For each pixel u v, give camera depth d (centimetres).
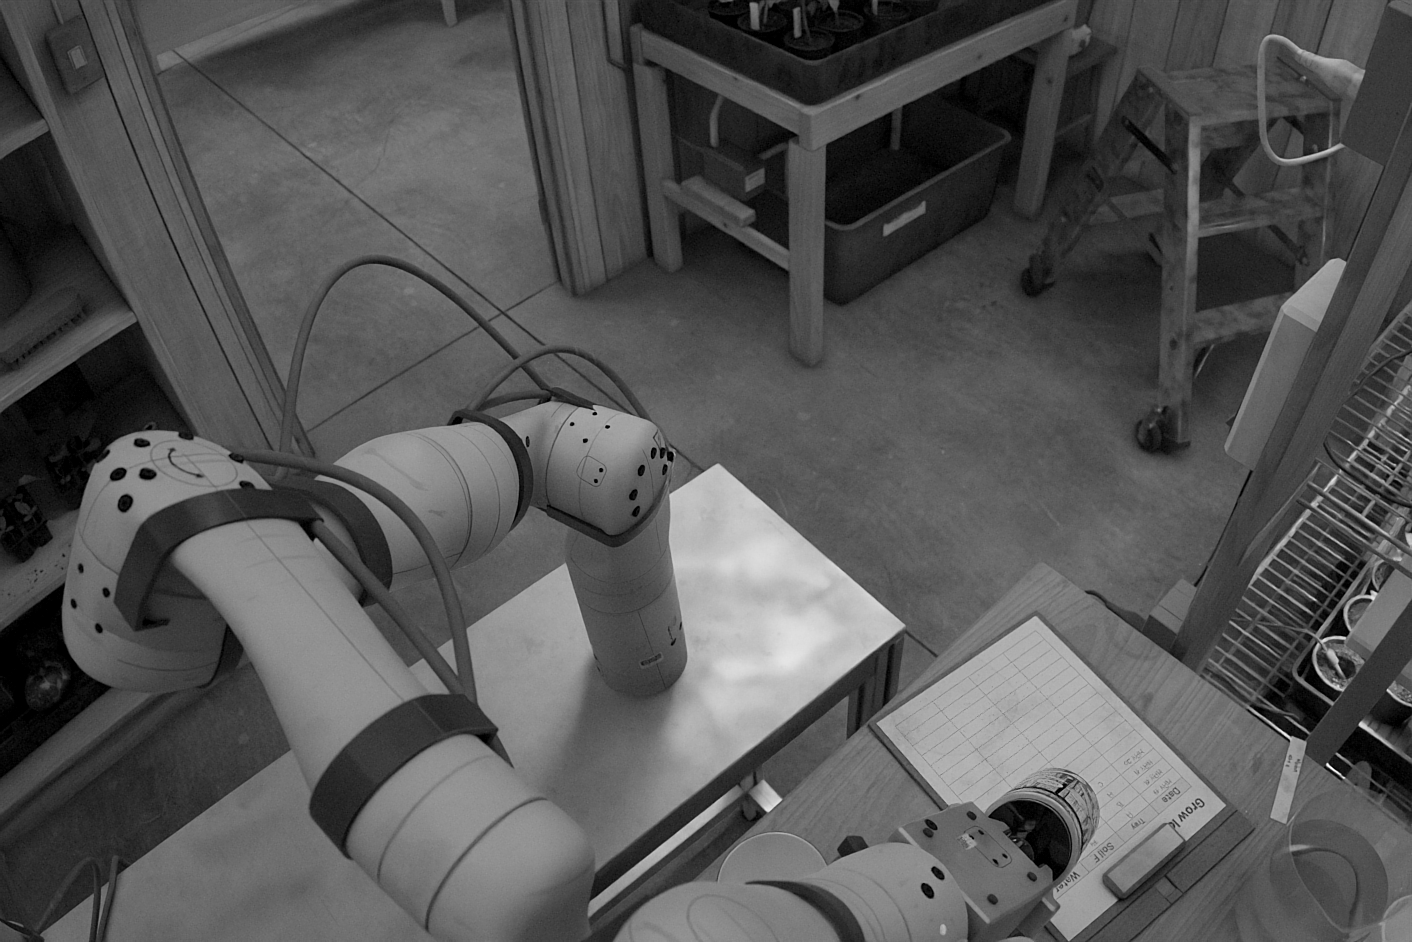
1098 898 96.1
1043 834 66.0
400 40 370.2
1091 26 296.7
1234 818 101.3
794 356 265.5
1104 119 314.7
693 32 218.6
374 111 337.2
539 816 39.1
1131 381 266.1
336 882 91.9
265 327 269.3
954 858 55.0
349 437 245.7
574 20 222.1
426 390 255.6
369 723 39.0
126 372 188.7
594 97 240.3
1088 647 113.0
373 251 289.1
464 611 217.6
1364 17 237.3
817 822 100.2
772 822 100.0
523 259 287.1
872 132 305.2
